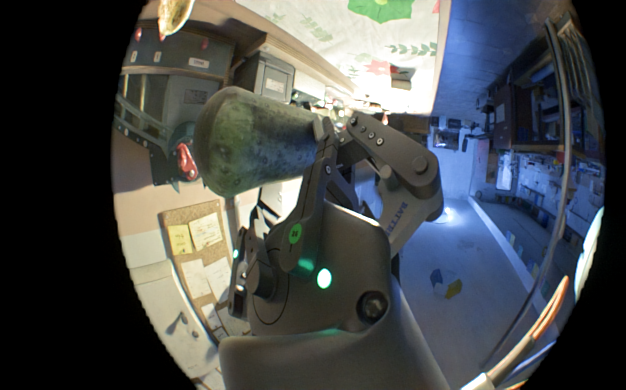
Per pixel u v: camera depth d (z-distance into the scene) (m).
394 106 0.734
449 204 5.223
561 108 0.339
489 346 0.608
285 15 0.170
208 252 0.286
